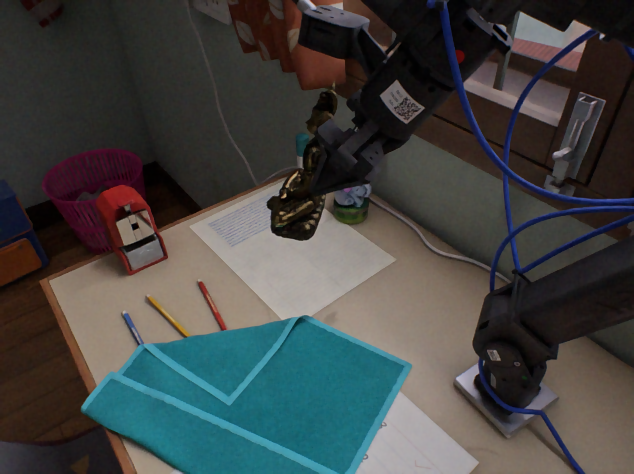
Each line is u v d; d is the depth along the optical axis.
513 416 0.557
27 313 1.718
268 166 1.258
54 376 1.516
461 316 0.681
